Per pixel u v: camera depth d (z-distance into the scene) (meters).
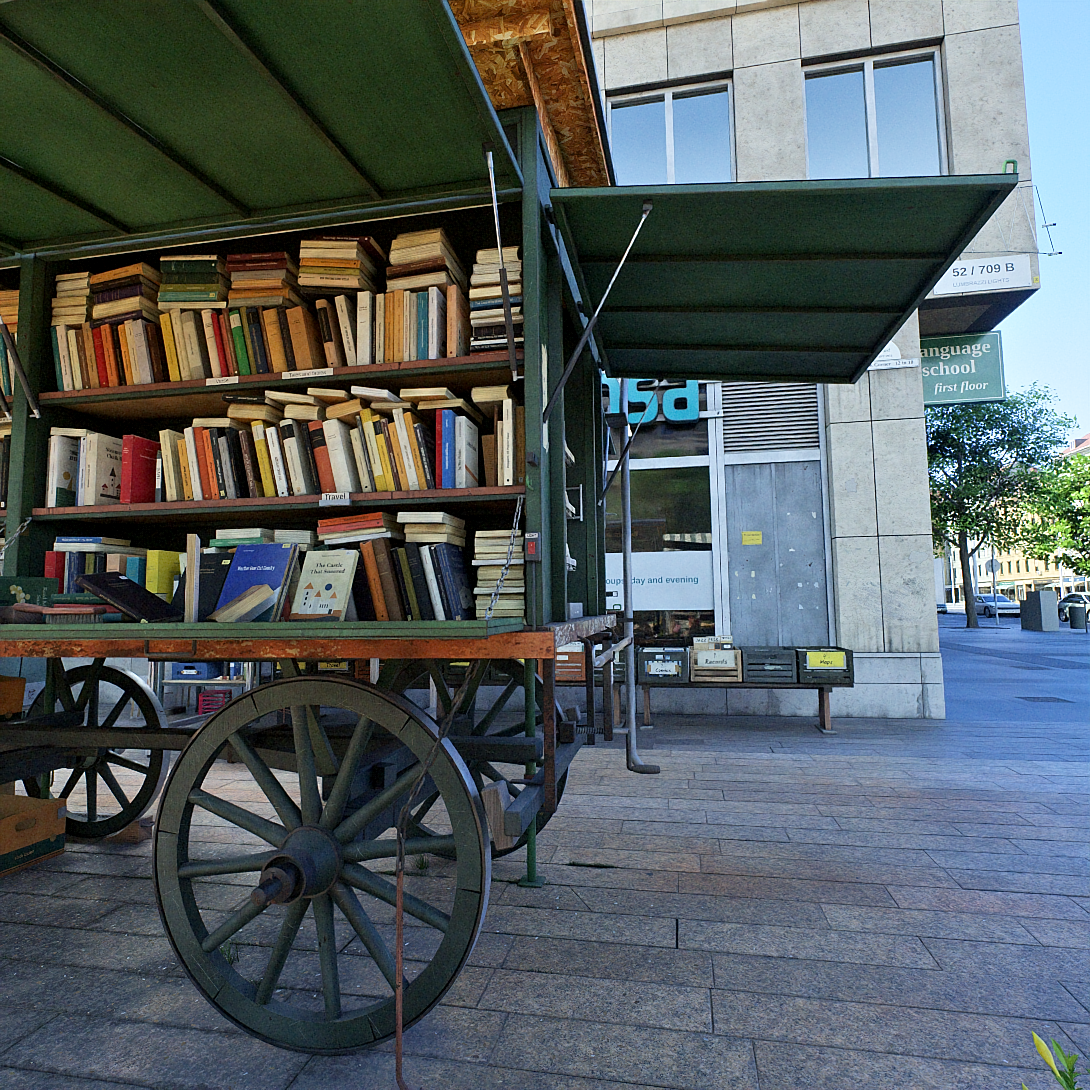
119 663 8.156
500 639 1.624
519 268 1.774
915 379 6.674
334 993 1.735
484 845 1.679
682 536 7.333
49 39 1.185
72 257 2.019
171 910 1.830
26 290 2.005
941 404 7.550
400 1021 1.588
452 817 1.702
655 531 10.910
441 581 1.747
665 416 7.141
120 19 1.145
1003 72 6.755
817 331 2.472
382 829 2.074
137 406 2.093
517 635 1.617
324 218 1.834
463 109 1.417
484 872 1.671
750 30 7.295
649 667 5.959
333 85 1.329
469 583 1.865
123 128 1.409
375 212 1.808
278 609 1.712
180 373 1.947
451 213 2.125
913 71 7.090
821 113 7.240
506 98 1.717
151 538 2.238
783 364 2.833
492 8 1.518
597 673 6.043
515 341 1.758
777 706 6.658
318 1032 1.722
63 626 1.493
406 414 1.802
